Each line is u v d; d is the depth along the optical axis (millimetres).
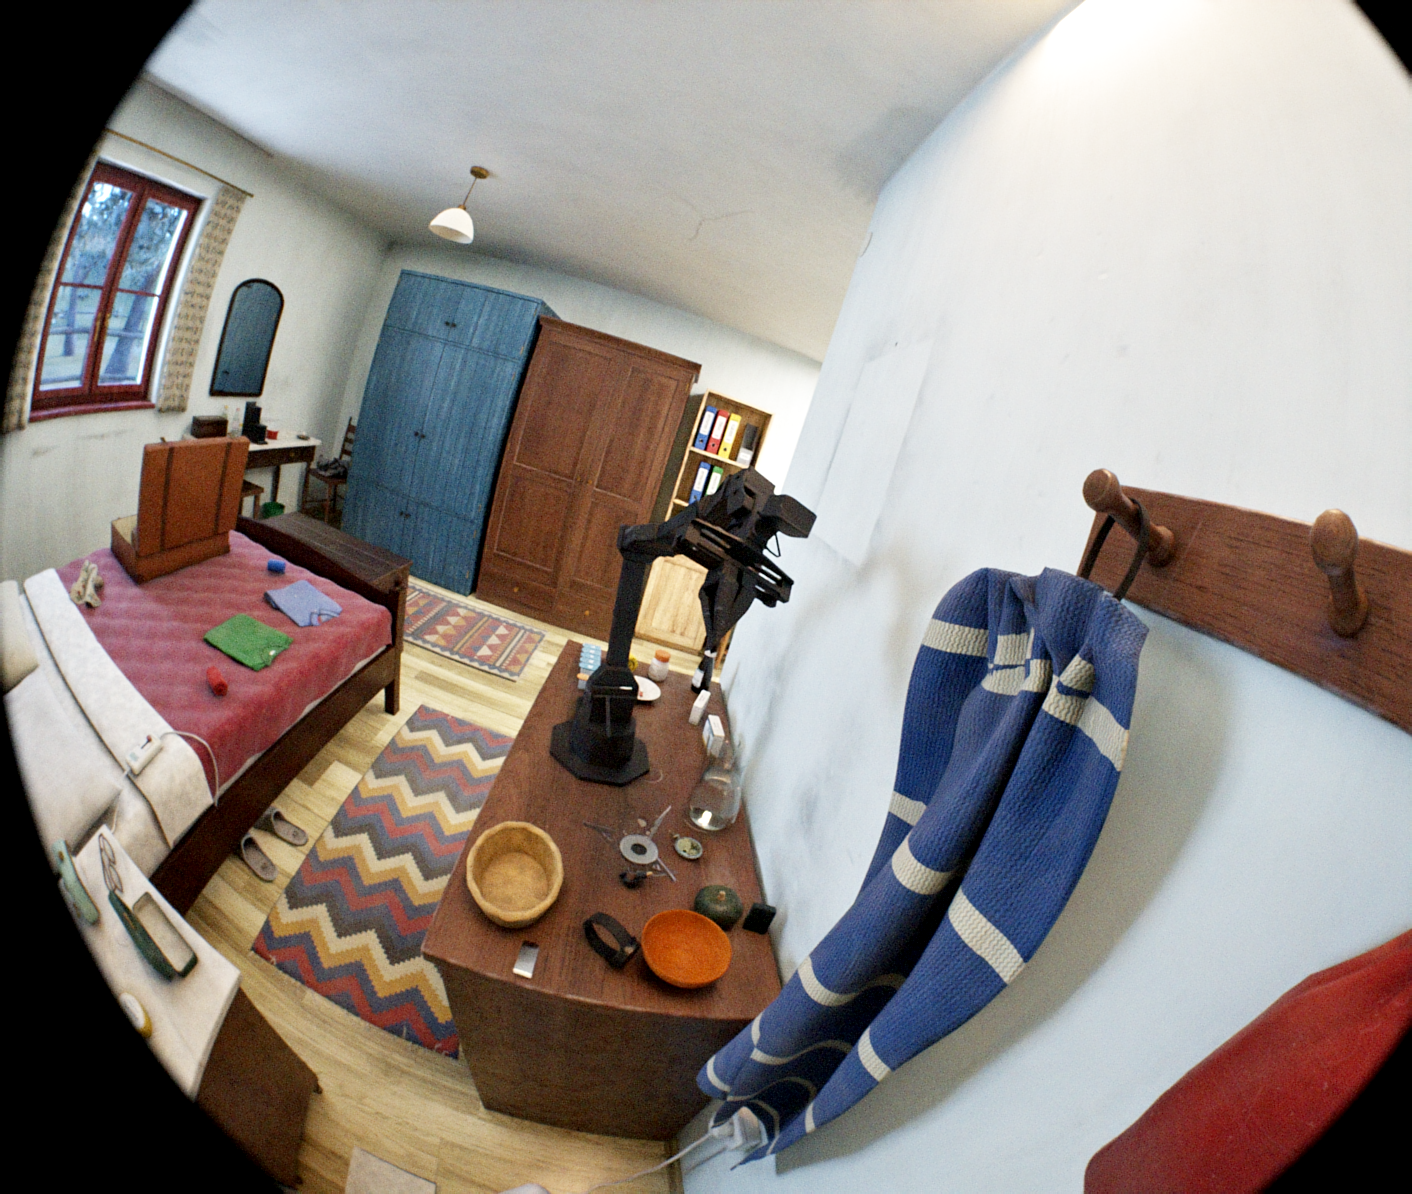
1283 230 150
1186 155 229
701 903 585
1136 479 294
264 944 460
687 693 1292
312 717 1017
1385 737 76
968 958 205
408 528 2893
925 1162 177
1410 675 64
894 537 665
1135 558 218
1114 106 316
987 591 308
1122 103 302
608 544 3237
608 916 478
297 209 1574
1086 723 210
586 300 3359
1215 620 193
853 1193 197
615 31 751
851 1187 205
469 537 3005
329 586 1442
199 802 439
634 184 1659
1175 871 173
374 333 2999
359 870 926
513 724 2071
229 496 1059
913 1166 182
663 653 1301
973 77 676
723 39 765
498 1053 420
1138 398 301
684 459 3444
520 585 3170
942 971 212
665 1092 496
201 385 1330
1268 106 118
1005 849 221
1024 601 269
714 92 992
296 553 1451
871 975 269
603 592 3294
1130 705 169
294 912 628
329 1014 447
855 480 871
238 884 537
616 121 1201
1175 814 191
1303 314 148
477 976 362
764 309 2933
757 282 2496
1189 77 194
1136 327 307
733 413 3730
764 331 3448
